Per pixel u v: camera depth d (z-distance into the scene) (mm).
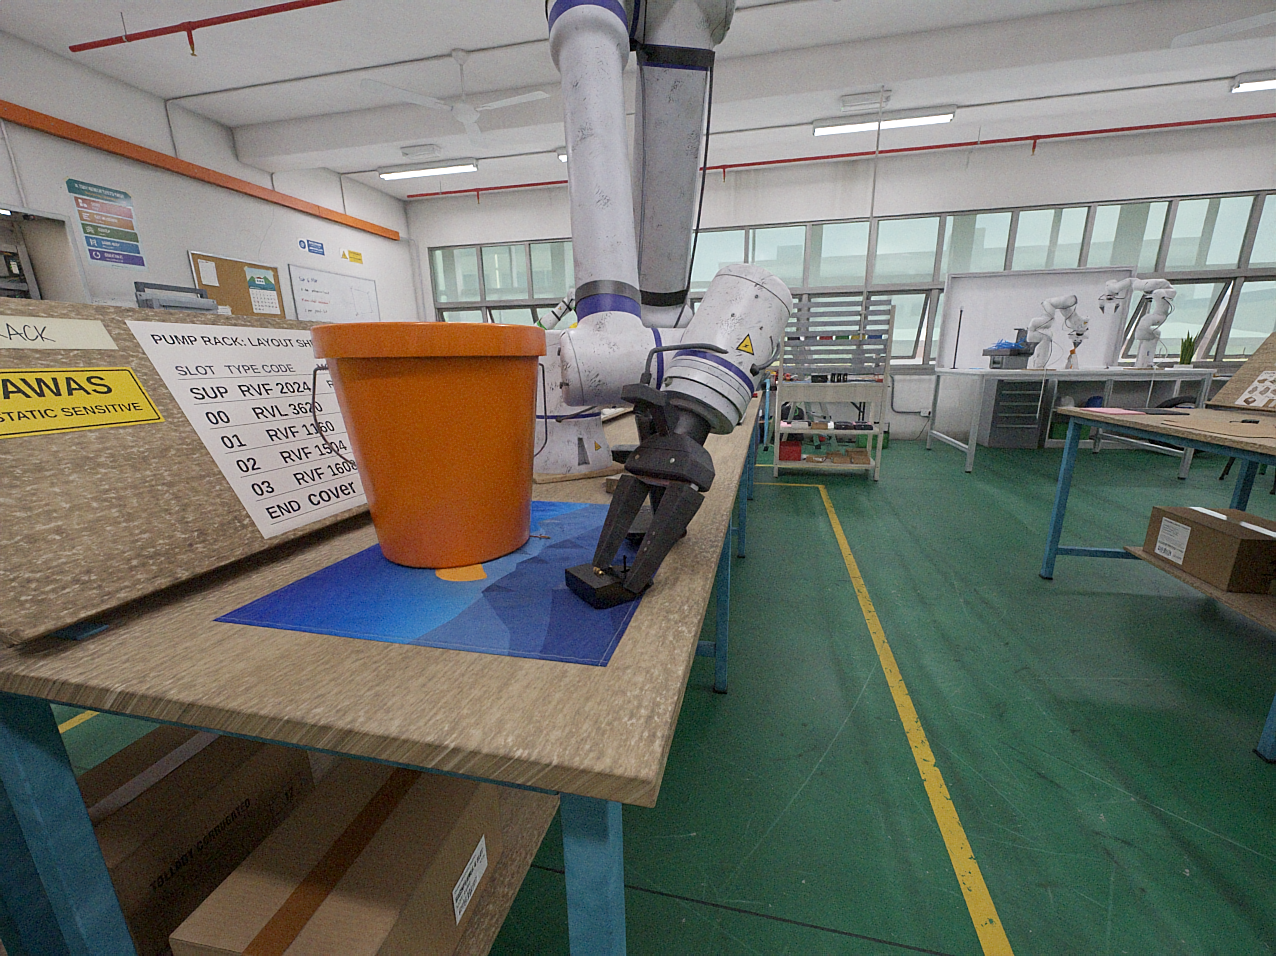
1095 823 1200
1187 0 3312
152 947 787
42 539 478
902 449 5971
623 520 596
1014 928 984
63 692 420
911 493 4074
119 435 566
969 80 3743
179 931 639
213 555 597
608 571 577
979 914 1009
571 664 428
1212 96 4629
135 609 535
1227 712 1562
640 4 738
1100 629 2039
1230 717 1541
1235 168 5304
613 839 382
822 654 1895
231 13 3352
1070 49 3494
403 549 615
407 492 584
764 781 1332
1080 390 6046
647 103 825
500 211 7062
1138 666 1796
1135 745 1436
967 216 7044
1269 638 1959
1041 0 3336
